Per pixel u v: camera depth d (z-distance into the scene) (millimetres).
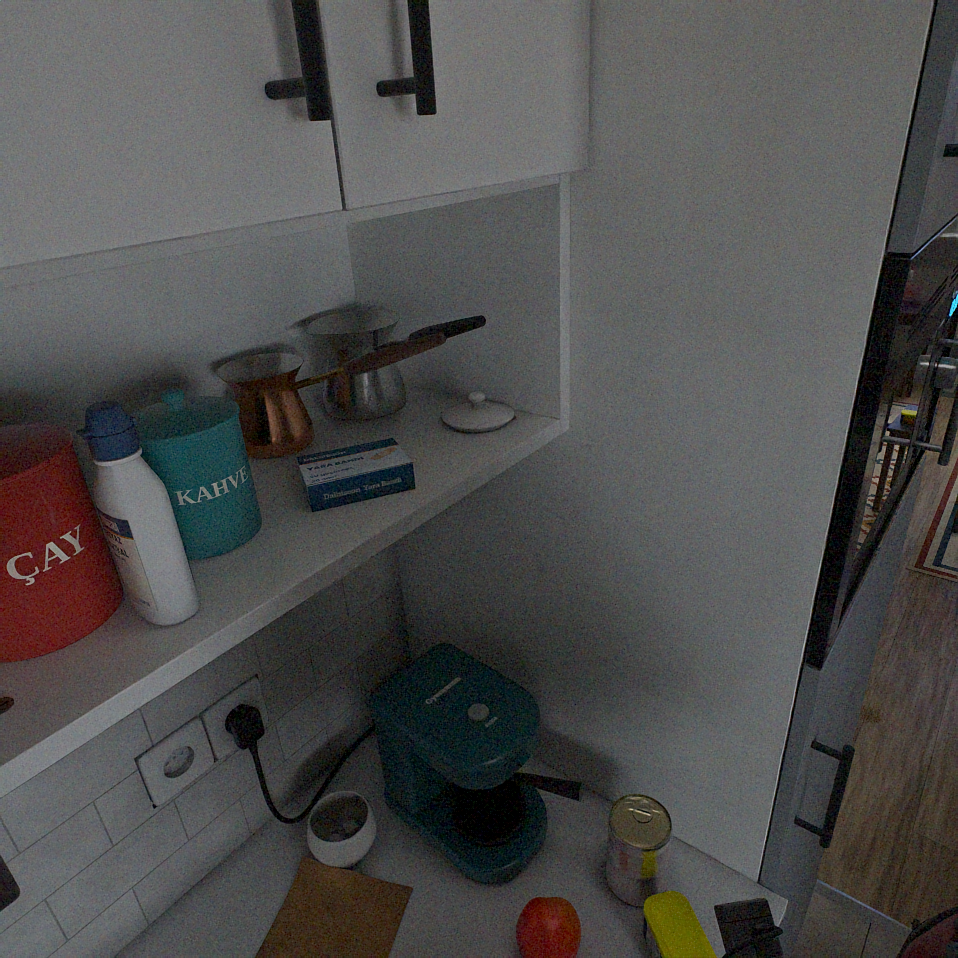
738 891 859
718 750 822
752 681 753
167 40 329
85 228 321
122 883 817
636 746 907
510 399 781
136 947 841
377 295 847
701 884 869
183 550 462
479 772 796
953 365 931
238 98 363
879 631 1232
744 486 669
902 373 674
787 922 1187
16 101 289
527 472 836
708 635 765
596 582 837
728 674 769
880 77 485
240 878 911
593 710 931
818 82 508
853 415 596
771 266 577
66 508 438
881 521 857
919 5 458
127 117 324
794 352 592
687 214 602
